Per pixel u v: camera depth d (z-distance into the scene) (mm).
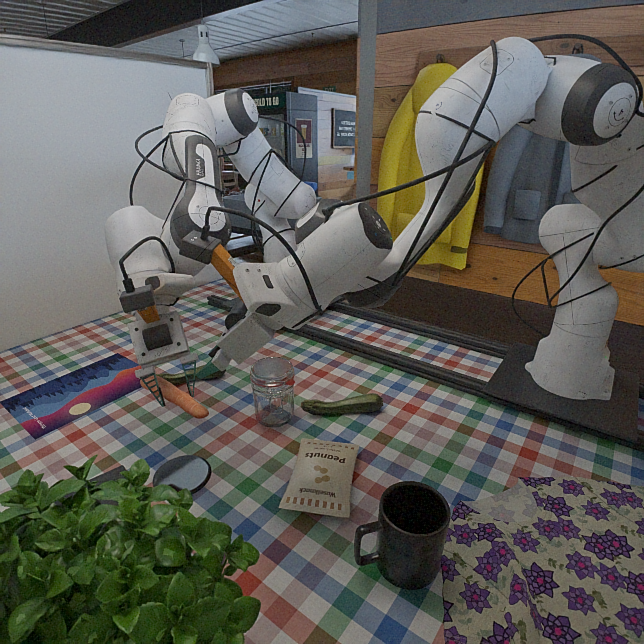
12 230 1063
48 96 1047
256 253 4979
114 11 5366
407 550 483
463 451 756
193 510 632
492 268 1820
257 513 629
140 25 5146
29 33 6365
